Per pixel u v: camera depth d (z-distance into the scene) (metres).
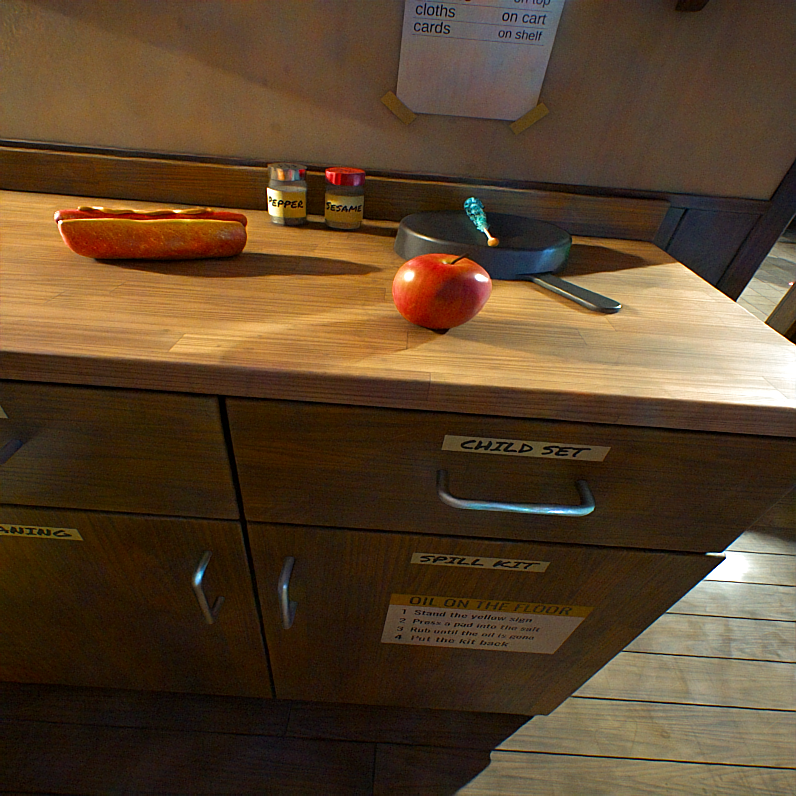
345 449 0.370
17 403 0.350
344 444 0.366
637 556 0.457
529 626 0.570
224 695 0.859
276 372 0.318
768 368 0.369
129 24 0.543
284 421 0.352
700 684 0.934
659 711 0.888
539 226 0.561
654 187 0.639
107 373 0.323
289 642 0.633
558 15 0.519
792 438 0.347
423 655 0.645
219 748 0.792
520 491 0.397
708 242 0.685
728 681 0.943
